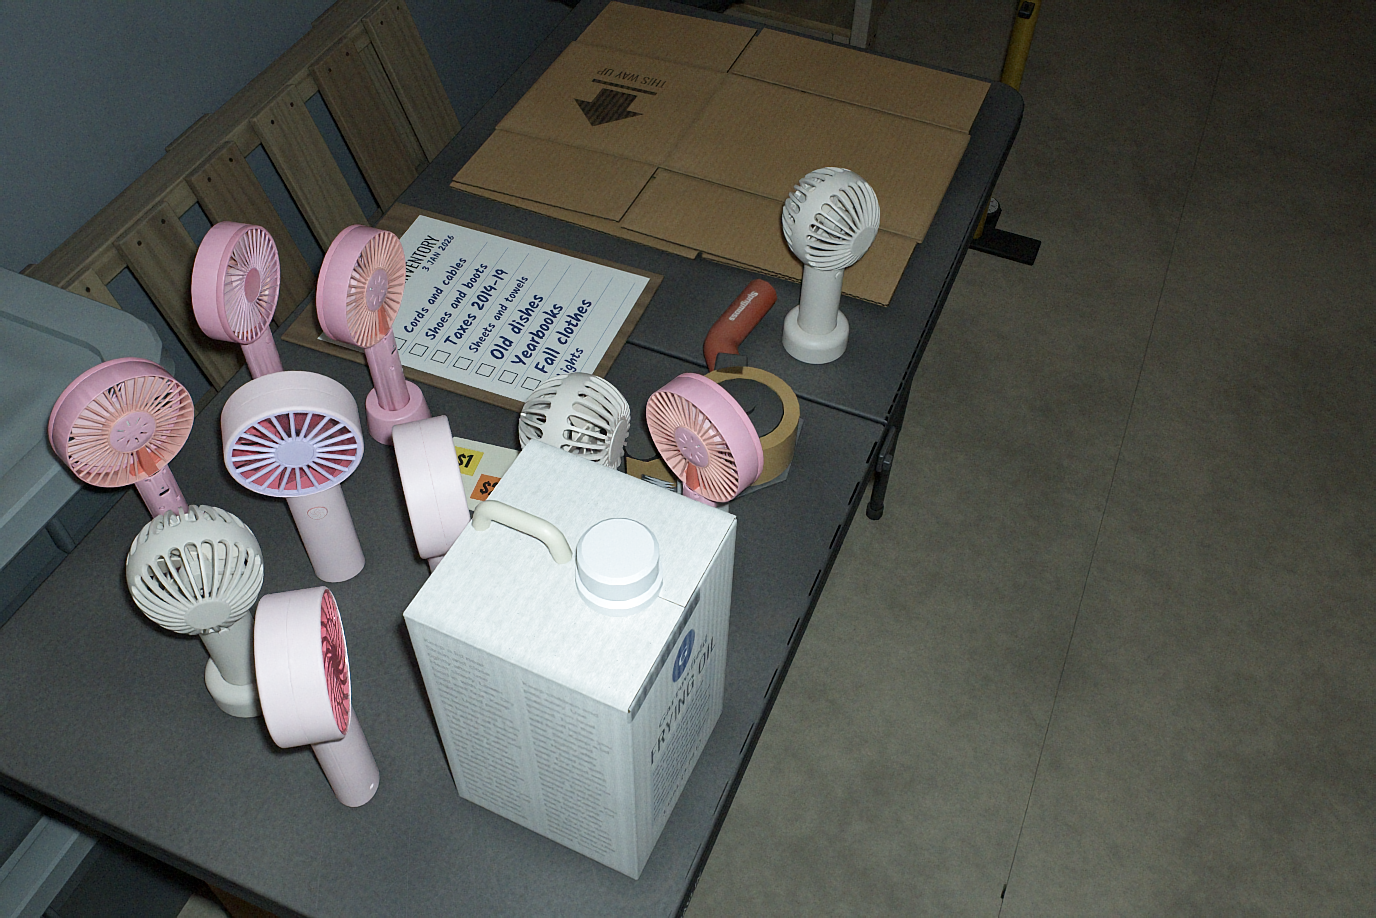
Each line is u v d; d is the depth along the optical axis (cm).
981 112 147.2
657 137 139.8
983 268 234.3
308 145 167.6
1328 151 260.5
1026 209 246.0
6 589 103.7
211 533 81.4
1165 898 157.3
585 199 132.7
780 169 136.3
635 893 86.2
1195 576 189.5
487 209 133.7
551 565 73.2
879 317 124.1
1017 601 185.9
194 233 171.4
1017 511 196.9
